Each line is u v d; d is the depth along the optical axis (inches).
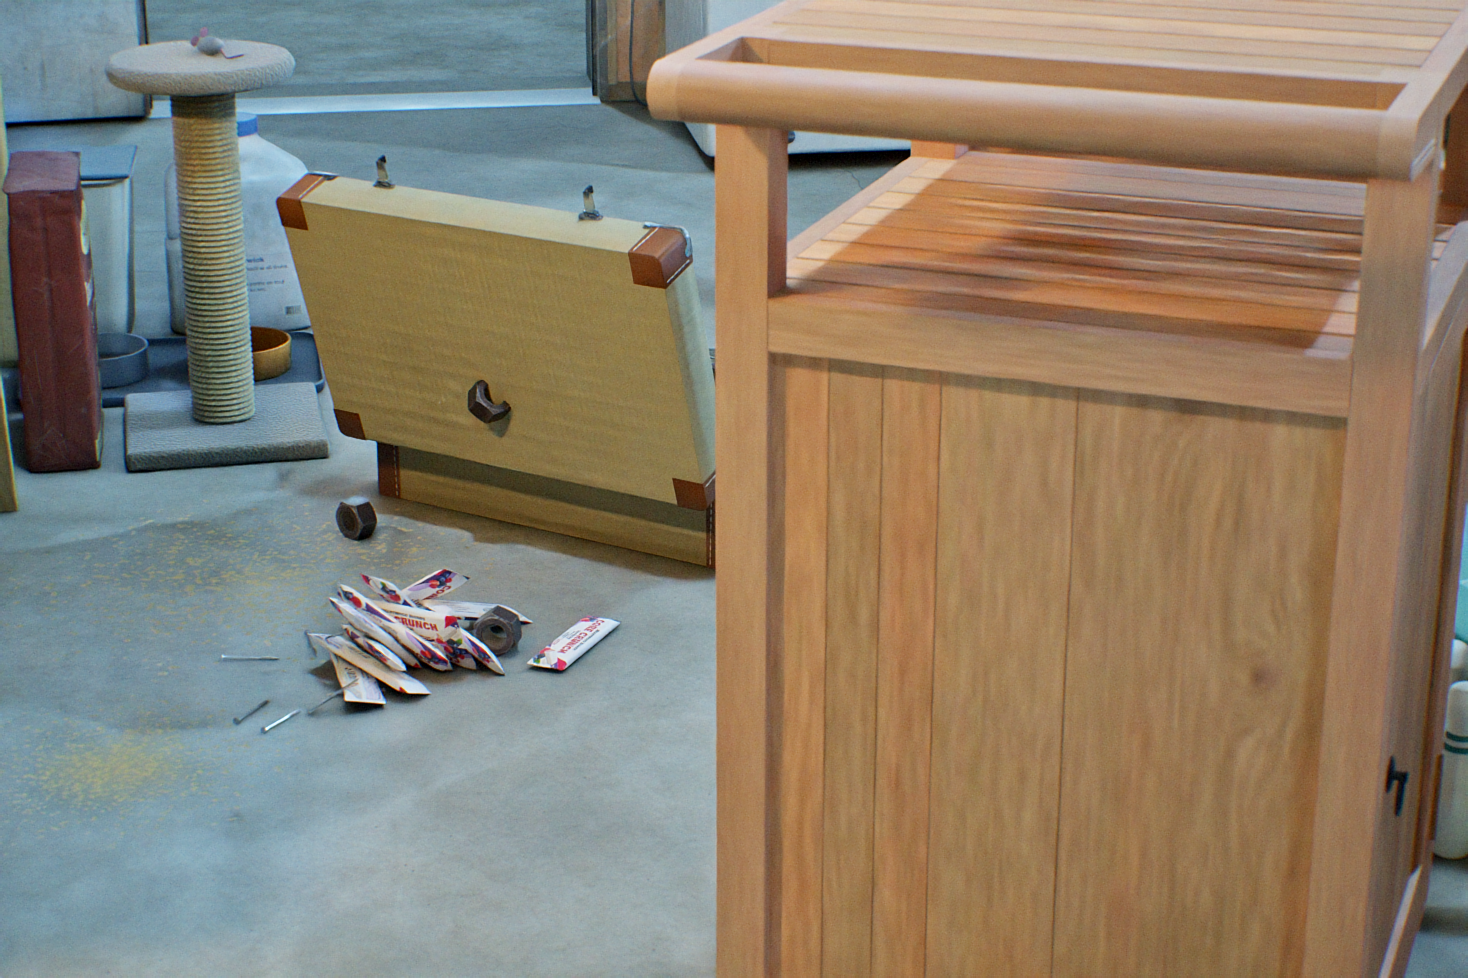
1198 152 63.07
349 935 94.25
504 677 115.23
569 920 95.24
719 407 75.17
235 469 140.51
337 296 127.65
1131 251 78.26
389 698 113.19
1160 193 84.98
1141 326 70.99
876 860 78.43
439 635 114.21
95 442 140.03
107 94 220.14
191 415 145.51
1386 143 61.36
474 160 208.14
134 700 113.04
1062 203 83.75
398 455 135.31
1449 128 83.12
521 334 122.62
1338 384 68.38
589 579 125.86
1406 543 70.88
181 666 116.38
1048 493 72.73
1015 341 71.26
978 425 72.86
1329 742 71.58
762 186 72.55
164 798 104.37
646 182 201.16
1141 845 75.07
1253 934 74.66
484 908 96.07
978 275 75.92
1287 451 69.86
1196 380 69.75
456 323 124.45
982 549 73.99
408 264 123.82
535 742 109.10
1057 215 82.31
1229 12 74.70
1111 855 75.52
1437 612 85.83
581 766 106.99
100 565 127.54
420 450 131.06
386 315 126.63
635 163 207.09
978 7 75.68
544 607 122.63
